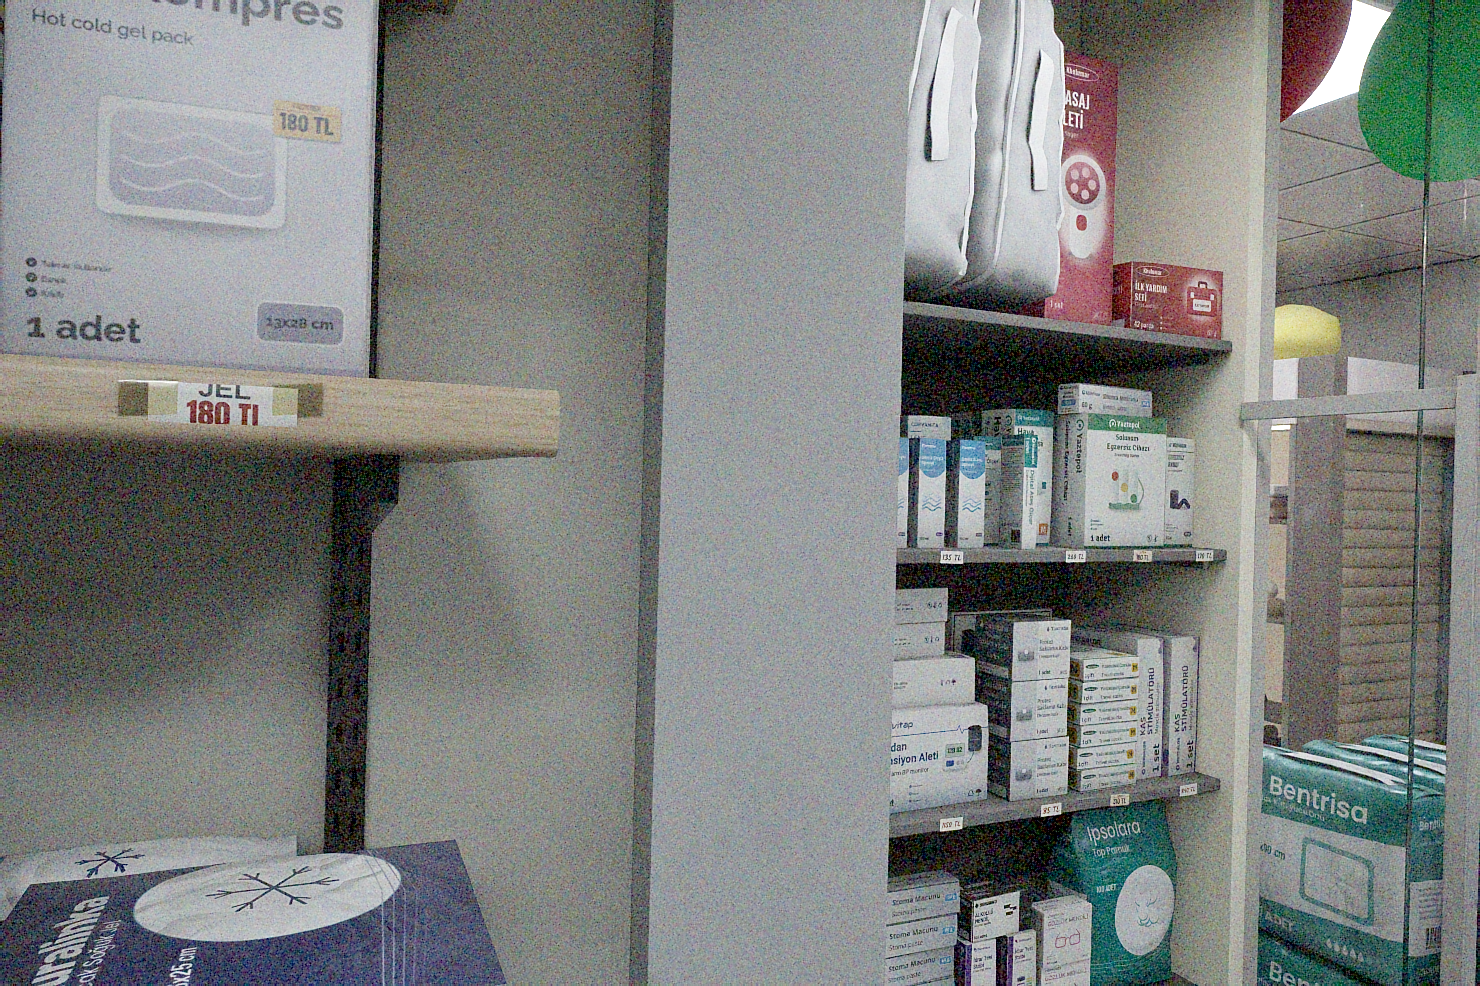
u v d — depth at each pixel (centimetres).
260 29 41.8
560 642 78.2
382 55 70.9
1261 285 143.6
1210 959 145.1
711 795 79.4
